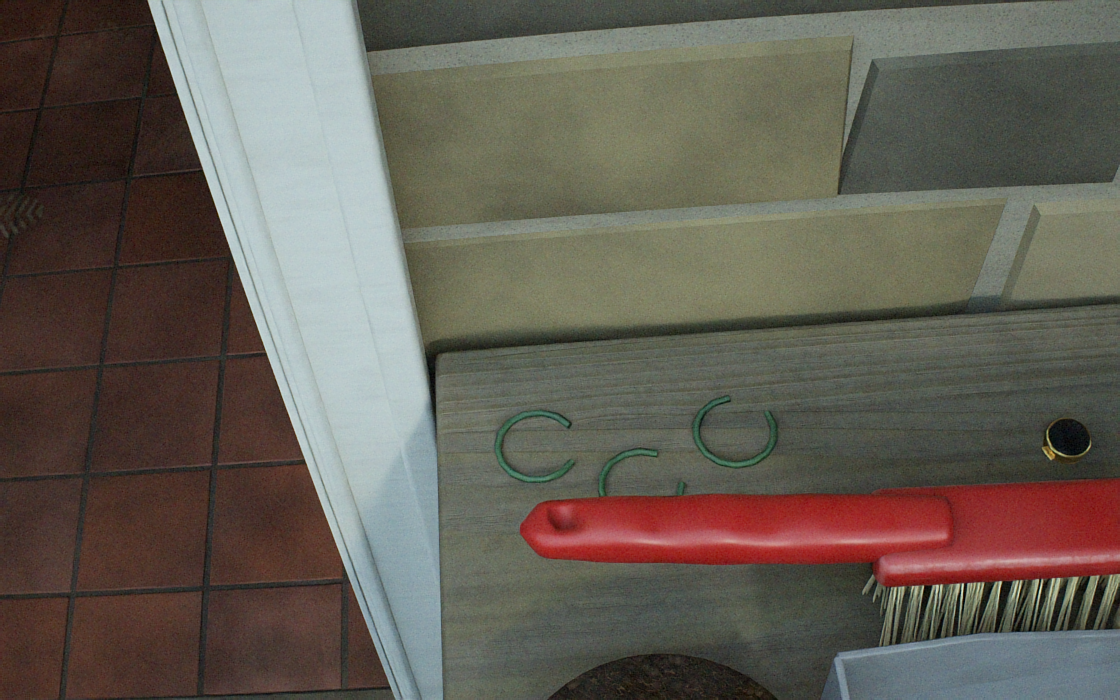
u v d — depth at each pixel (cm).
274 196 51.9
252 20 44.9
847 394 59.9
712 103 51.6
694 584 55.2
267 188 51.5
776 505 49.1
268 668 147.3
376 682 146.1
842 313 63.4
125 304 175.4
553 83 50.8
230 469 161.3
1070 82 51.9
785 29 50.1
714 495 49.3
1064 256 60.5
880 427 58.9
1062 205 58.7
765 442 58.7
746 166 54.5
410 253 58.6
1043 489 50.1
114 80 198.6
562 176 54.4
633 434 59.2
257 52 46.1
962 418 59.0
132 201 185.2
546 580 55.6
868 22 50.0
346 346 59.8
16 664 148.0
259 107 48.1
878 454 58.2
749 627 54.1
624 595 55.1
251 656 148.1
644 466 58.3
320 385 62.0
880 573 49.1
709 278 60.5
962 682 51.6
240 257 54.6
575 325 62.9
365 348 60.0
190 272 177.9
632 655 53.7
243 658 148.0
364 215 52.1
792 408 59.6
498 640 54.2
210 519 157.9
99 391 168.3
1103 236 59.4
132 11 207.1
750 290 61.4
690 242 59.0
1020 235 60.5
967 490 50.2
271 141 49.5
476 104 51.1
